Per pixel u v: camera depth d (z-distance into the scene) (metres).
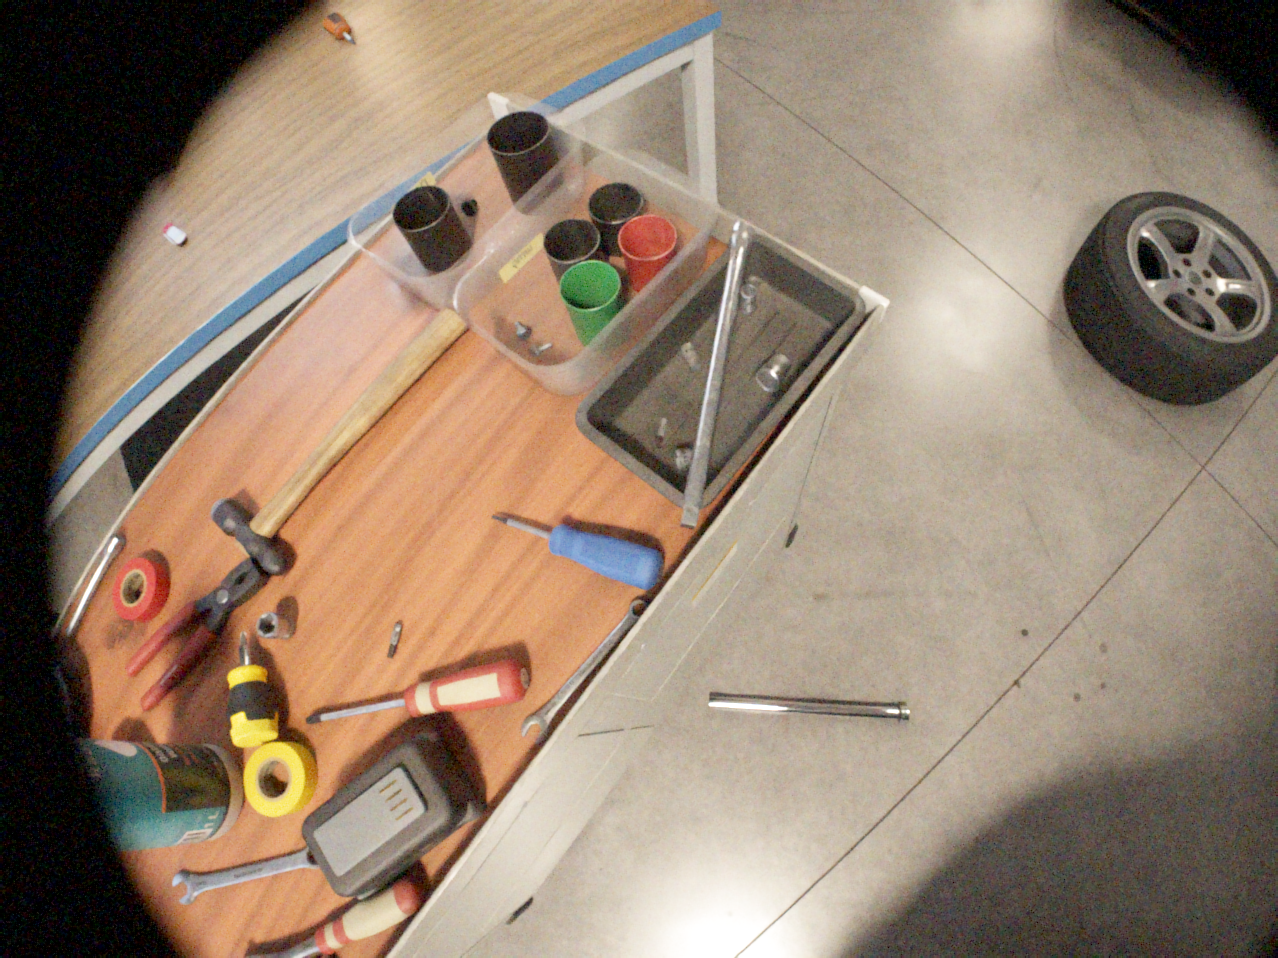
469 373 0.583
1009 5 2.118
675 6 0.806
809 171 1.824
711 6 0.805
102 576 0.521
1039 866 1.284
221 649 0.508
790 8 2.073
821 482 1.536
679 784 1.339
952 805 1.324
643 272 0.564
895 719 1.352
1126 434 1.575
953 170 1.832
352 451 0.561
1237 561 1.476
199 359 0.696
